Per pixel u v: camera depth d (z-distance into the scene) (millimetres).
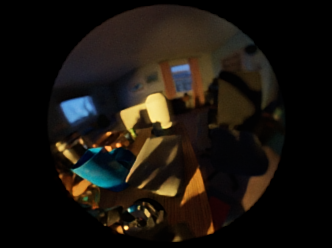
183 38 825
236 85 316
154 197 79
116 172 83
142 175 75
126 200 69
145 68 2025
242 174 178
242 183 255
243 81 262
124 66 1526
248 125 334
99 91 1764
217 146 389
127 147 243
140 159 103
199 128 681
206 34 585
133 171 81
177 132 264
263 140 247
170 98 2522
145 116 610
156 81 2285
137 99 2702
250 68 499
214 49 1123
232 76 305
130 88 2423
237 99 352
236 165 226
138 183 63
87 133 938
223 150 345
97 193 62
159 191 52
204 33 569
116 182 78
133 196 79
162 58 1790
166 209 56
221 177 436
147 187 58
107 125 1503
